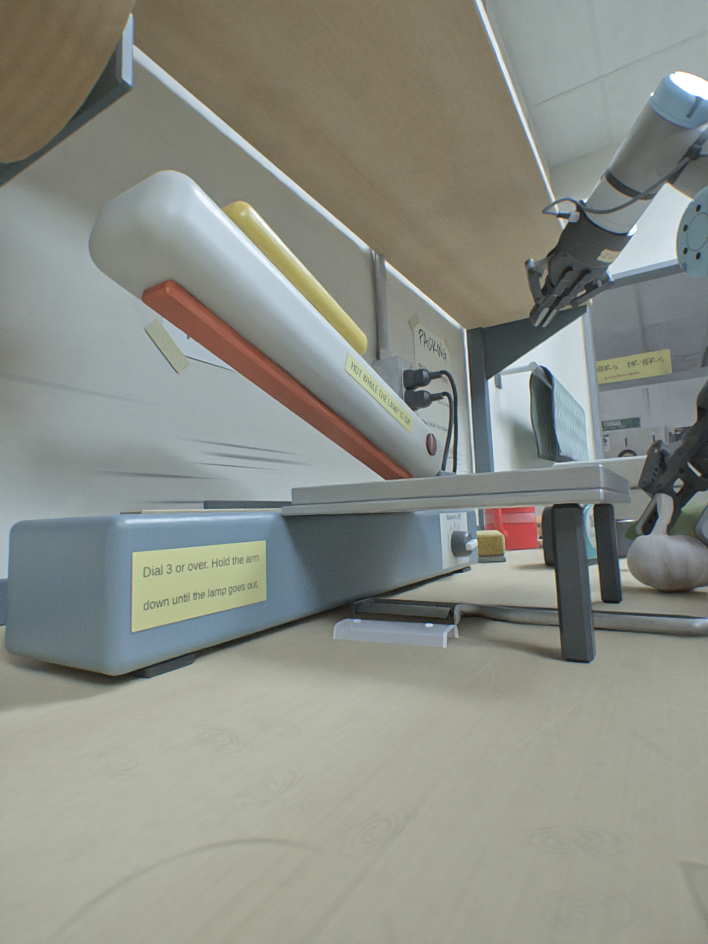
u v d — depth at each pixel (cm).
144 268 25.8
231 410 54.0
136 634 19.3
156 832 10.1
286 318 30.5
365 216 73.6
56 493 37.7
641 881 8.3
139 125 47.2
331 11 43.5
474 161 62.9
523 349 115.1
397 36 46.0
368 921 7.7
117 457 42.2
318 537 29.8
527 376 181.5
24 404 36.4
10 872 9.1
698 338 578.4
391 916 7.7
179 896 8.3
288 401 35.6
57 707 17.3
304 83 50.6
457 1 43.1
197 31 44.8
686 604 30.7
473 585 41.9
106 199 43.5
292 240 66.3
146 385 45.2
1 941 7.6
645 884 8.2
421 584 43.7
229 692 18.1
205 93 51.4
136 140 46.8
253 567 24.9
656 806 10.3
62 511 38.0
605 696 16.3
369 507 24.2
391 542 37.5
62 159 40.5
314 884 8.5
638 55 211.0
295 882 8.5
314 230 71.1
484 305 107.1
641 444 788.6
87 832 10.2
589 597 20.3
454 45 47.1
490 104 54.1
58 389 38.6
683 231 36.7
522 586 40.4
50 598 20.8
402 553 38.8
